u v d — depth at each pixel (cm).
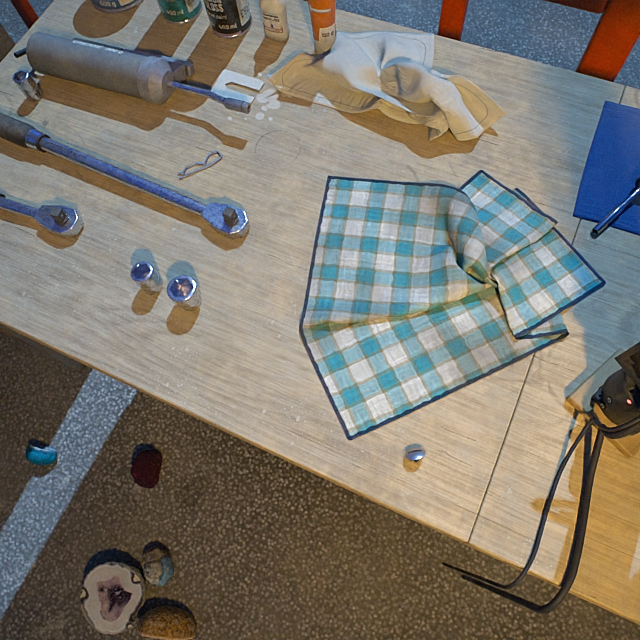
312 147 70.1
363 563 131.3
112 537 138.0
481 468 53.6
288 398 57.8
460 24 98.5
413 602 127.3
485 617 124.9
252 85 74.5
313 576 131.1
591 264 61.0
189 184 69.4
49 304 64.4
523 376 56.8
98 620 123.4
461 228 60.6
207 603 130.5
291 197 67.4
